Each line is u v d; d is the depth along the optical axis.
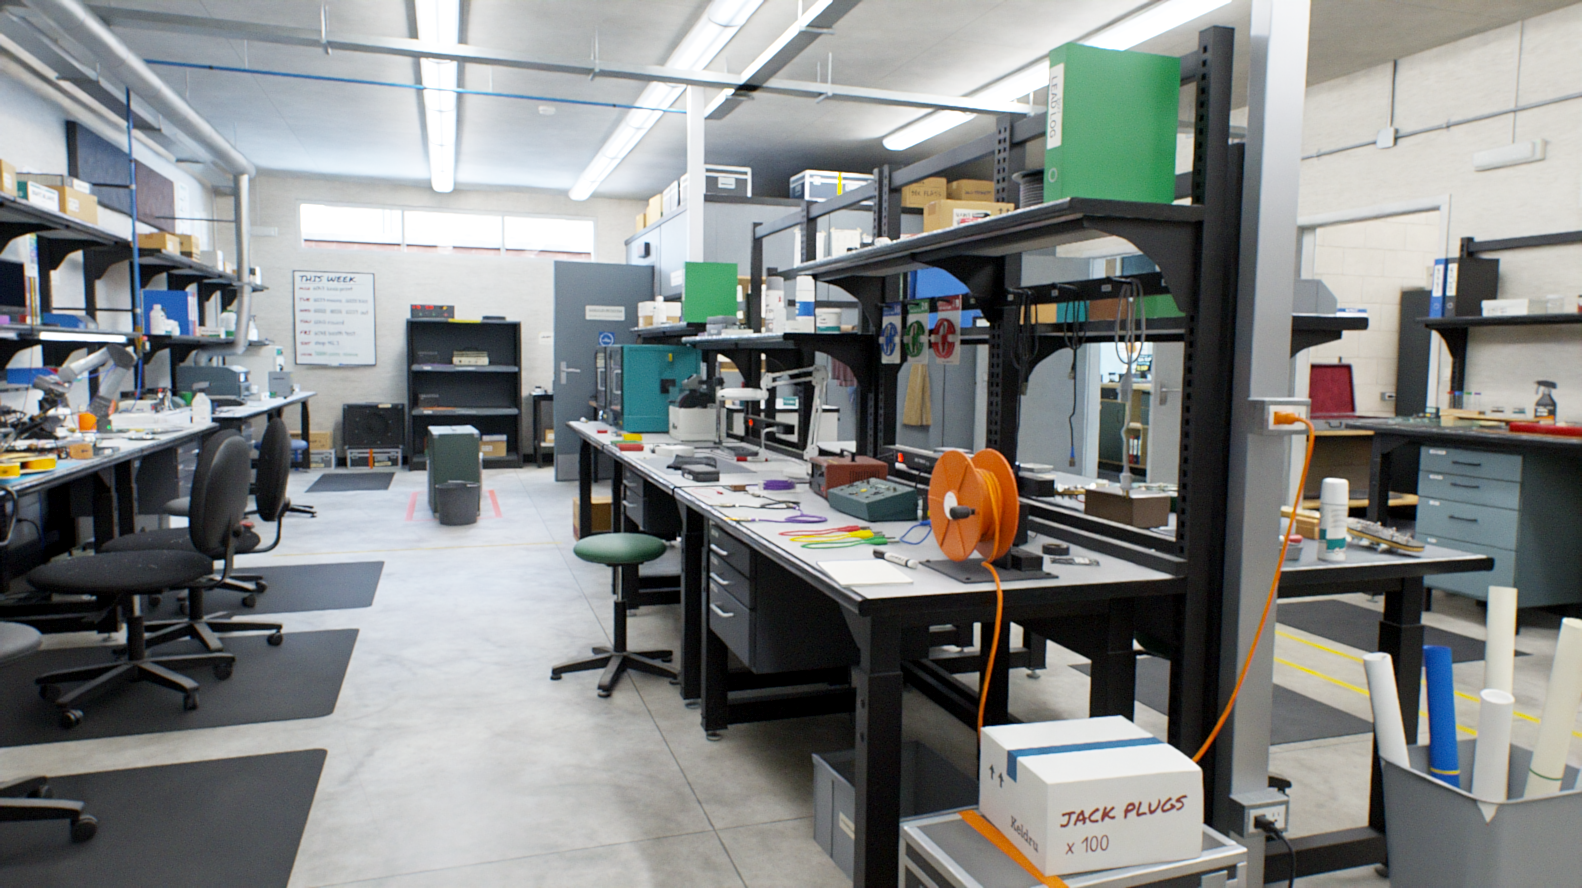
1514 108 5.097
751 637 2.642
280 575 5.424
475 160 9.079
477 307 10.849
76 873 2.343
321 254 10.332
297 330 10.306
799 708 3.266
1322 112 6.228
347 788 2.810
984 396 8.353
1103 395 11.040
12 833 2.532
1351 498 7.318
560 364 9.376
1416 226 7.921
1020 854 1.654
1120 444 10.770
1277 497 1.985
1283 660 4.130
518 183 10.278
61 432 4.620
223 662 3.690
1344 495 2.156
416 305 10.066
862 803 1.954
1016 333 2.674
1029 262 8.342
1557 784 1.886
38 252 5.398
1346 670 4.011
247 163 7.737
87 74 5.642
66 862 2.392
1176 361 6.268
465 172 9.695
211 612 4.651
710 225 7.929
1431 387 5.549
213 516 3.370
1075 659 4.100
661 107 6.717
